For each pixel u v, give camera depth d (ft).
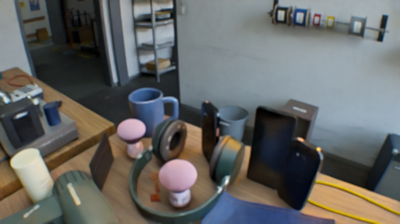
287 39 5.218
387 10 3.603
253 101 6.542
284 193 1.155
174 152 1.492
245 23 5.705
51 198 0.997
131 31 10.379
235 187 1.306
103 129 1.877
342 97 4.923
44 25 26.793
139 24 10.102
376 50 4.052
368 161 5.026
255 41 5.753
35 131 1.418
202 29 6.578
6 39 6.061
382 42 3.898
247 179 1.361
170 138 1.391
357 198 1.149
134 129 1.418
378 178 4.033
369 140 4.842
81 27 17.575
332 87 4.991
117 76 10.355
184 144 1.565
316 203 1.140
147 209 1.048
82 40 18.045
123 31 10.006
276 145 1.143
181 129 1.487
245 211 1.129
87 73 12.482
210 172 1.217
